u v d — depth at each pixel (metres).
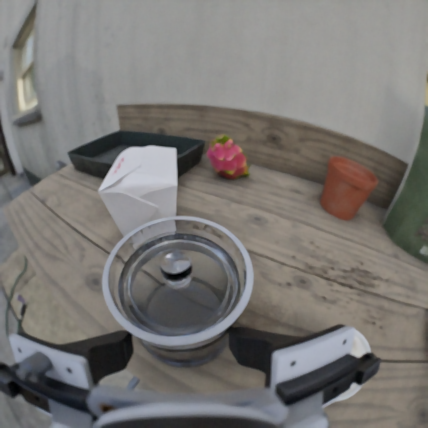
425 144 0.157
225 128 0.468
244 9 0.268
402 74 0.169
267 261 0.248
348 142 0.337
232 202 0.352
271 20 0.265
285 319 0.183
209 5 0.287
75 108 0.726
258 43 0.319
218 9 0.289
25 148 1.508
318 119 0.365
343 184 0.282
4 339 0.576
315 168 0.413
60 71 0.621
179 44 0.391
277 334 0.096
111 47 0.461
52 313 0.870
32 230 0.273
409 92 0.183
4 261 1.079
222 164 0.368
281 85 0.360
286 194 0.381
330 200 0.322
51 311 0.878
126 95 0.566
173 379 0.135
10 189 2.088
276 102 0.391
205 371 0.142
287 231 0.294
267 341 0.088
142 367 0.141
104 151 0.553
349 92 0.288
